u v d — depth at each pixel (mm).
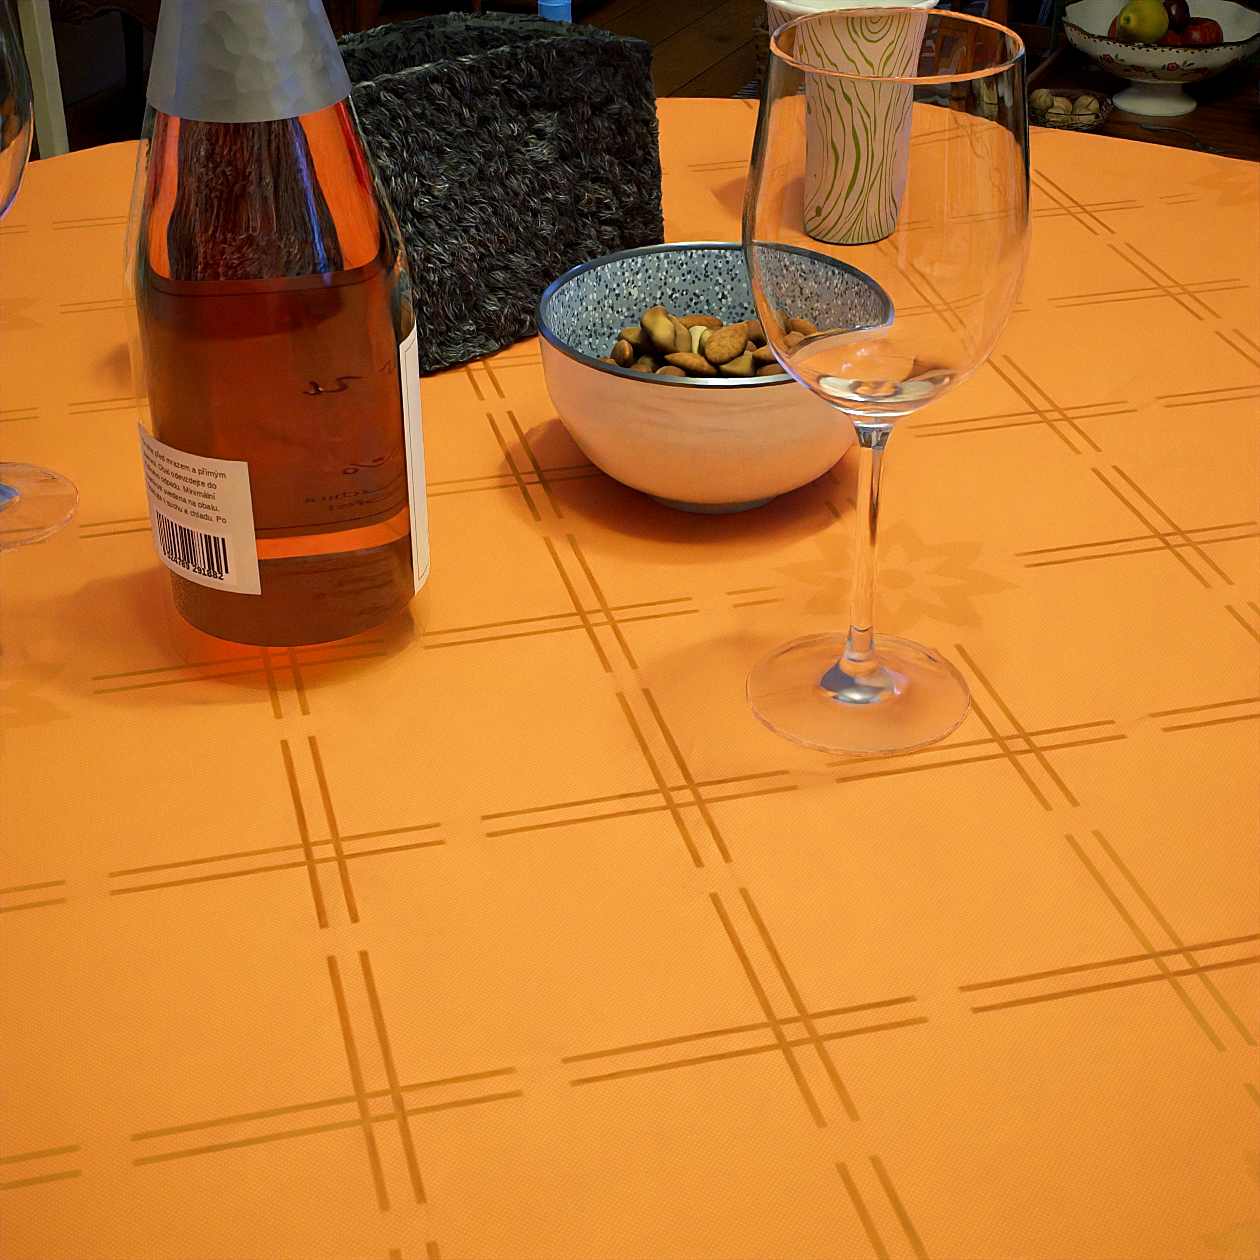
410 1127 517
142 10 2924
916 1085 529
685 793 634
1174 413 853
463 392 872
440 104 853
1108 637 708
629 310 822
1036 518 779
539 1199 497
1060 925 581
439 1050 540
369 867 604
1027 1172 504
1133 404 860
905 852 609
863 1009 553
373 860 607
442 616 721
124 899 592
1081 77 3024
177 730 663
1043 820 622
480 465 816
